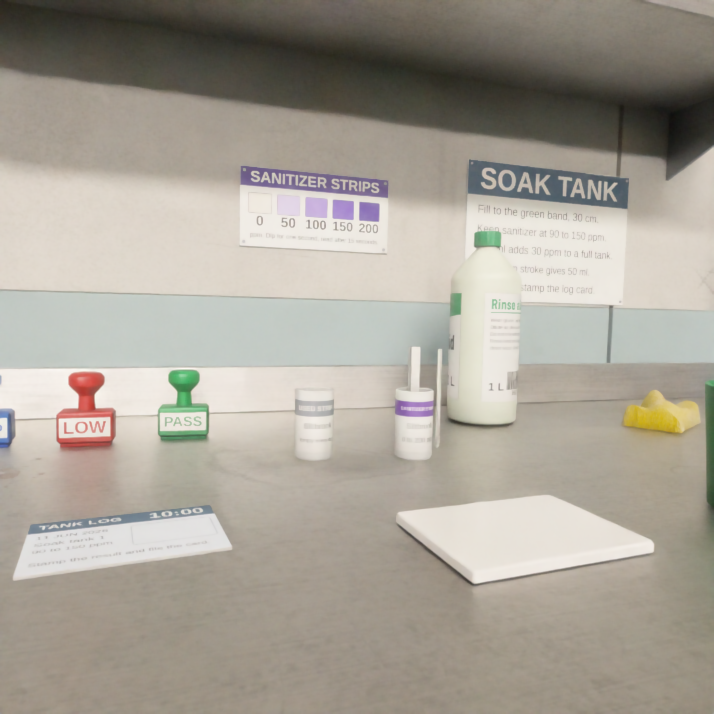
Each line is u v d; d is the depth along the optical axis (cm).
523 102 89.1
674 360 102.4
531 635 24.2
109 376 70.1
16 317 69.5
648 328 100.0
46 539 32.5
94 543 32.1
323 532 35.0
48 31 68.4
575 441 62.4
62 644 22.8
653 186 98.1
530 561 29.7
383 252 83.3
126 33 71.0
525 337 92.3
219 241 76.3
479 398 69.2
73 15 69.0
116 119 71.3
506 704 19.8
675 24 68.3
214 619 24.9
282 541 33.5
